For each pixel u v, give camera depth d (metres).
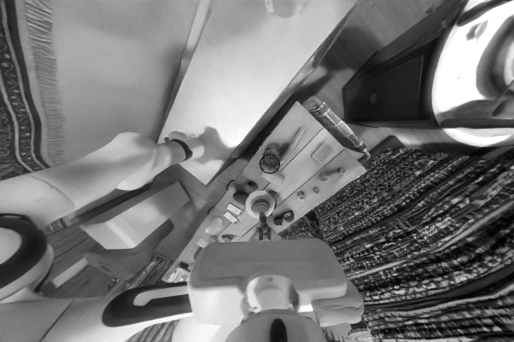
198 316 0.117
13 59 0.436
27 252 0.154
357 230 0.903
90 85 0.694
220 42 0.489
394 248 0.670
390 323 0.540
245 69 0.518
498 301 0.390
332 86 1.074
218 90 0.566
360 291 0.672
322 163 0.540
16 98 0.492
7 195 0.185
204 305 0.112
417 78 0.484
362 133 1.206
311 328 0.080
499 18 0.325
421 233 0.612
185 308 0.231
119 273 1.575
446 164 0.712
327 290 0.119
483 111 0.375
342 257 0.852
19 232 0.156
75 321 0.168
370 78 0.712
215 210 0.764
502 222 0.466
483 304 0.407
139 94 0.953
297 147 0.523
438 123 0.436
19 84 0.475
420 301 0.512
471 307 0.423
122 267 1.483
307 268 0.142
